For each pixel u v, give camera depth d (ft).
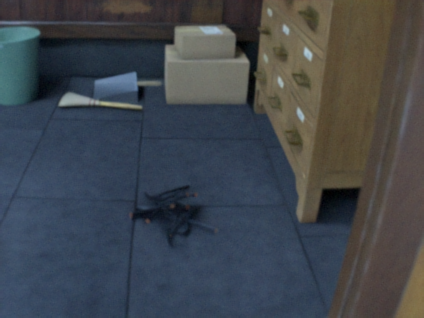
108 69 8.119
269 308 3.542
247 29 7.933
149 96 7.462
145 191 4.911
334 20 3.883
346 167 4.412
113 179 5.222
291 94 5.068
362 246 1.904
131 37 7.866
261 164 5.666
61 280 3.718
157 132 6.335
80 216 4.558
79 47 7.950
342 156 4.365
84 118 6.618
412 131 1.529
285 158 5.819
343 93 4.135
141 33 7.852
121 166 5.489
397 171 1.588
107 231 4.372
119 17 7.810
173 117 6.790
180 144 6.055
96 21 7.810
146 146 5.965
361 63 4.044
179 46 7.170
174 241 4.289
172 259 4.057
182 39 6.945
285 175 5.448
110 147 5.895
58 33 7.762
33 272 3.771
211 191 5.094
